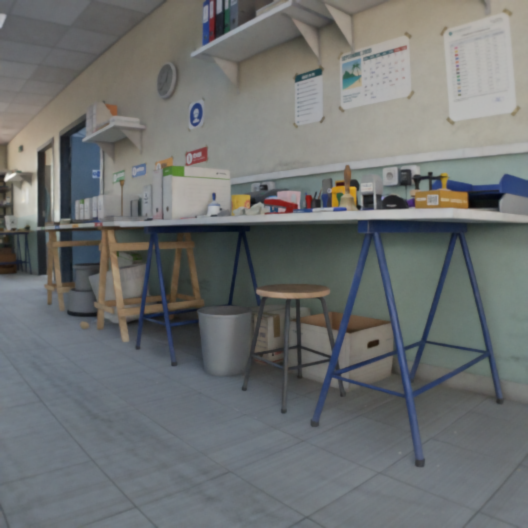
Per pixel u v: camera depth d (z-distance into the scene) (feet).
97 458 4.255
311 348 6.744
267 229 9.056
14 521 3.106
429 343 6.215
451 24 5.807
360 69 7.091
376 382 6.569
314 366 6.713
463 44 5.708
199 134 10.736
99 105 13.594
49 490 3.594
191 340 9.348
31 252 24.600
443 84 6.015
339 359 6.313
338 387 6.346
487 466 3.920
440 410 5.379
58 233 20.061
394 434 4.792
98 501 3.493
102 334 9.797
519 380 5.424
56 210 20.191
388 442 4.606
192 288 10.554
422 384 6.398
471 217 3.825
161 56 12.055
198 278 11.060
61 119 19.364
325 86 7.690
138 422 5.199
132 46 13.486
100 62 15.598
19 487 3.593
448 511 3.279
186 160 11.221
